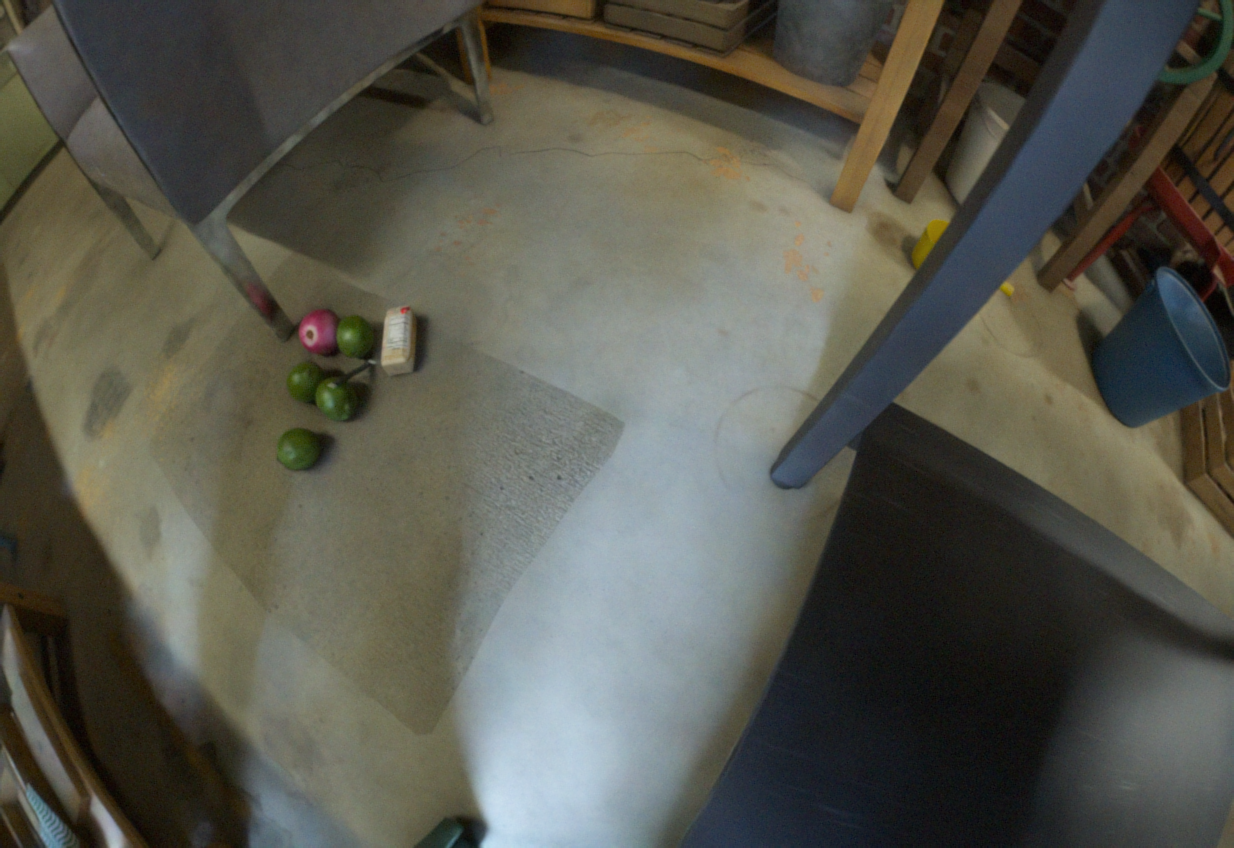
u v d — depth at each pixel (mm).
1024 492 446
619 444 704
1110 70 123
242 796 452
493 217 876
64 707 426
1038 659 371
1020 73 788
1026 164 194
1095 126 151
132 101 298
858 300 829
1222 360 550
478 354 755
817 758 345
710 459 700
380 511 649
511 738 540
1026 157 191
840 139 1039
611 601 618
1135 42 102
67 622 500
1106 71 125
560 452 695
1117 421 760
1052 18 656
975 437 730
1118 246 993
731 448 708
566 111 1029
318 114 592
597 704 564
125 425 675
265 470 661
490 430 705
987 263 260
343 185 923
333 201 902
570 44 1189
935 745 344
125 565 569
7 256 938
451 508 657
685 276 829
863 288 842
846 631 390
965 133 867
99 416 677
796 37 737
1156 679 344
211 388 714
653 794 517
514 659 582
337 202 900
